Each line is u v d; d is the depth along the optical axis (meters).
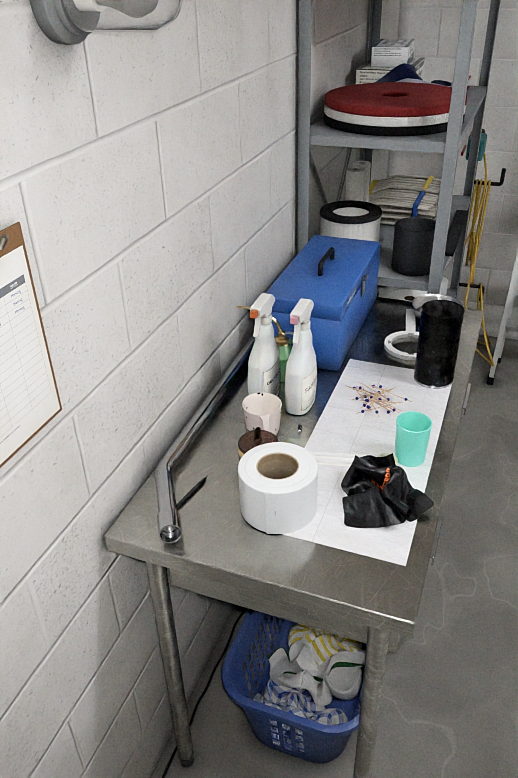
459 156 3.306
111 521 1.350
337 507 1.353
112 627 1.436
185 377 1.563
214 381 1.736
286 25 1.773
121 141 1.147
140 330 1.324
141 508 1.368
